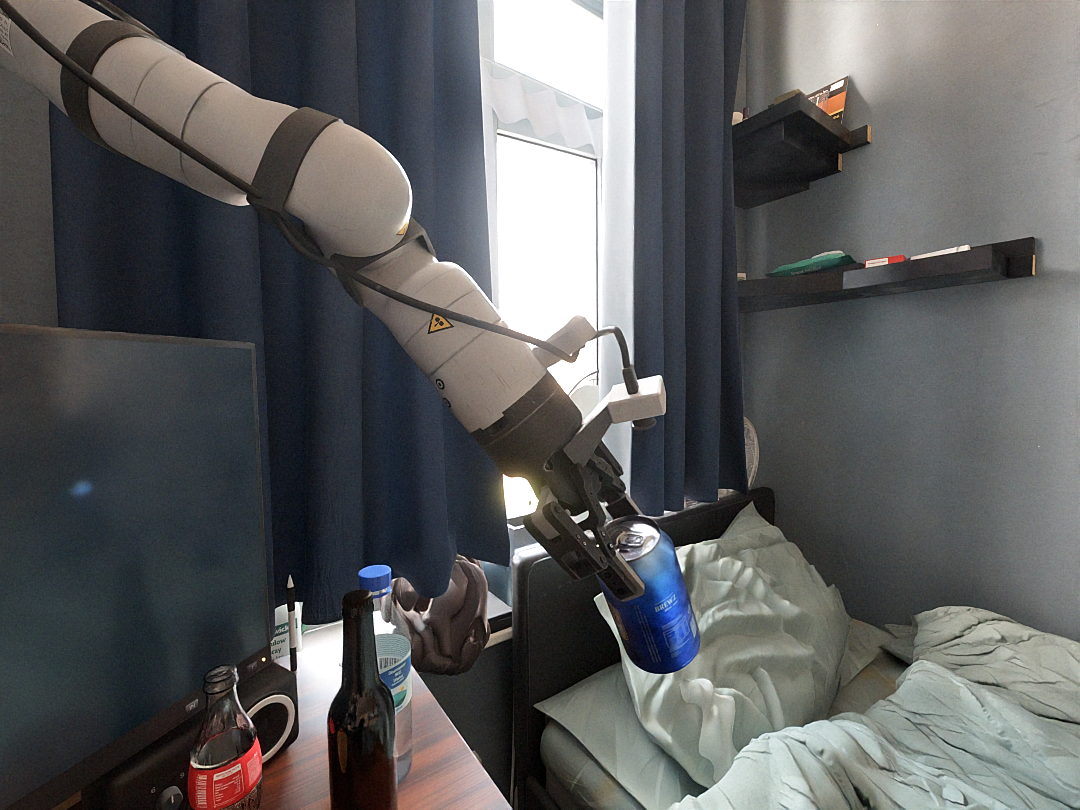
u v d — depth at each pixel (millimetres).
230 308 572
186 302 604
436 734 525
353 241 282
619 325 1026
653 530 357
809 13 1313
